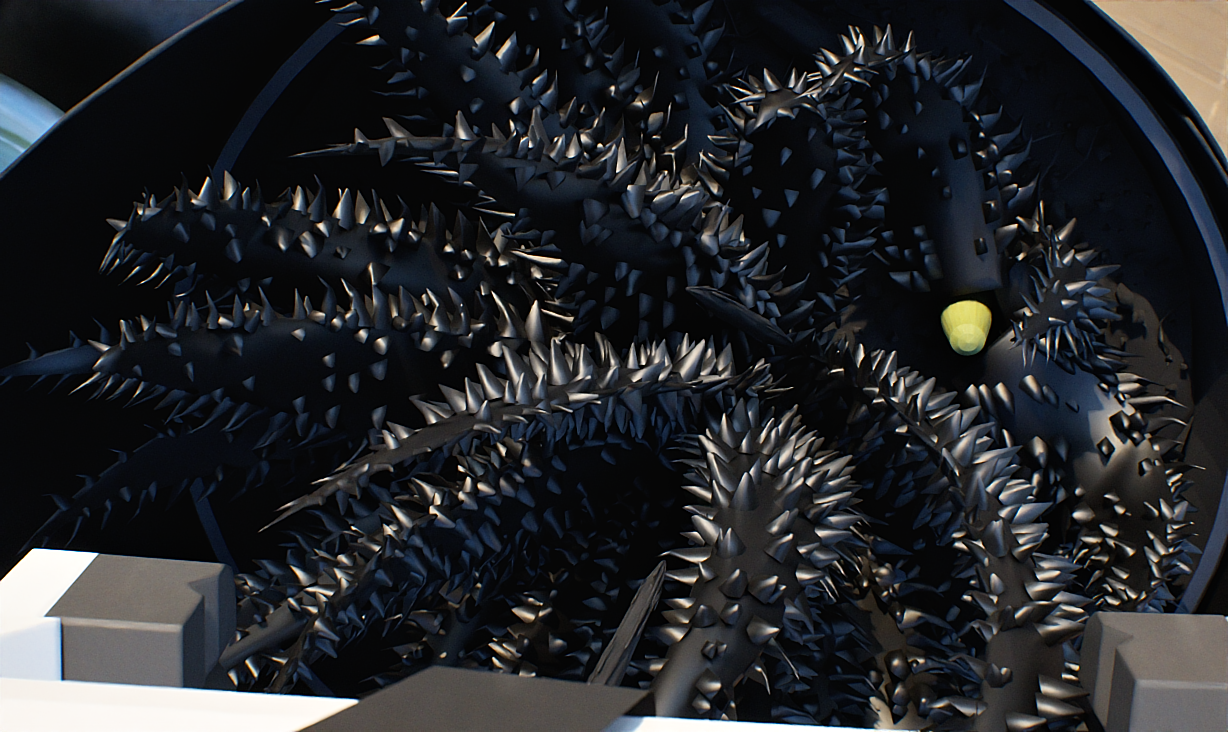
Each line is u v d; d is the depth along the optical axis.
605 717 0.098
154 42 0.329
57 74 0.332
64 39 0.330
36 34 0.330
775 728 0.105
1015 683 0.149
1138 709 0.138
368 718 0.091
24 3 0.329
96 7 0.328
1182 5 0.308
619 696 0.104
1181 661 0.142
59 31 0.329
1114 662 0.144
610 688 0.107
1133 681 0.139
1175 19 0.309
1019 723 0.145
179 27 0.327
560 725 0.094
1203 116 0.314
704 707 0.151
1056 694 0.151
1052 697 0.151
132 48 0.329
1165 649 0.144
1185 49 0.310
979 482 0.168
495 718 0.094
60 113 0.312
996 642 0.152
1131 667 0.140
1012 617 0.153
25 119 0.311
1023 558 0.164
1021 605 0.158
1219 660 0.142
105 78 0.332
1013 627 0.155
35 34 0.330
